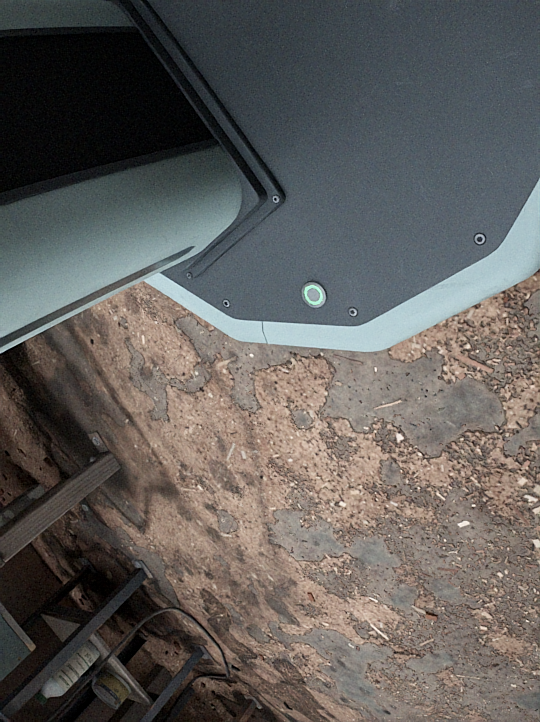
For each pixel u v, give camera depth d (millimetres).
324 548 955
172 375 953
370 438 780
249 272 445
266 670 1318
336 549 938
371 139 342
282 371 811
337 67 331
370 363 721
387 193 354
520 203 312
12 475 1587
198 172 355
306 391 804
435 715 1031
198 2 356
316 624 1089
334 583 989
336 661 1121
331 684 1182
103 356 1040
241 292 460
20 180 260
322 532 936
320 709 1275
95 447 1220
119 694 1304
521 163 301
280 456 901
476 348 630
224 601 1249
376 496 828
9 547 976
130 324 950
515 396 631
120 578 1523
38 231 257
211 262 454
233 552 1122
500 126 298
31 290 257
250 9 341
